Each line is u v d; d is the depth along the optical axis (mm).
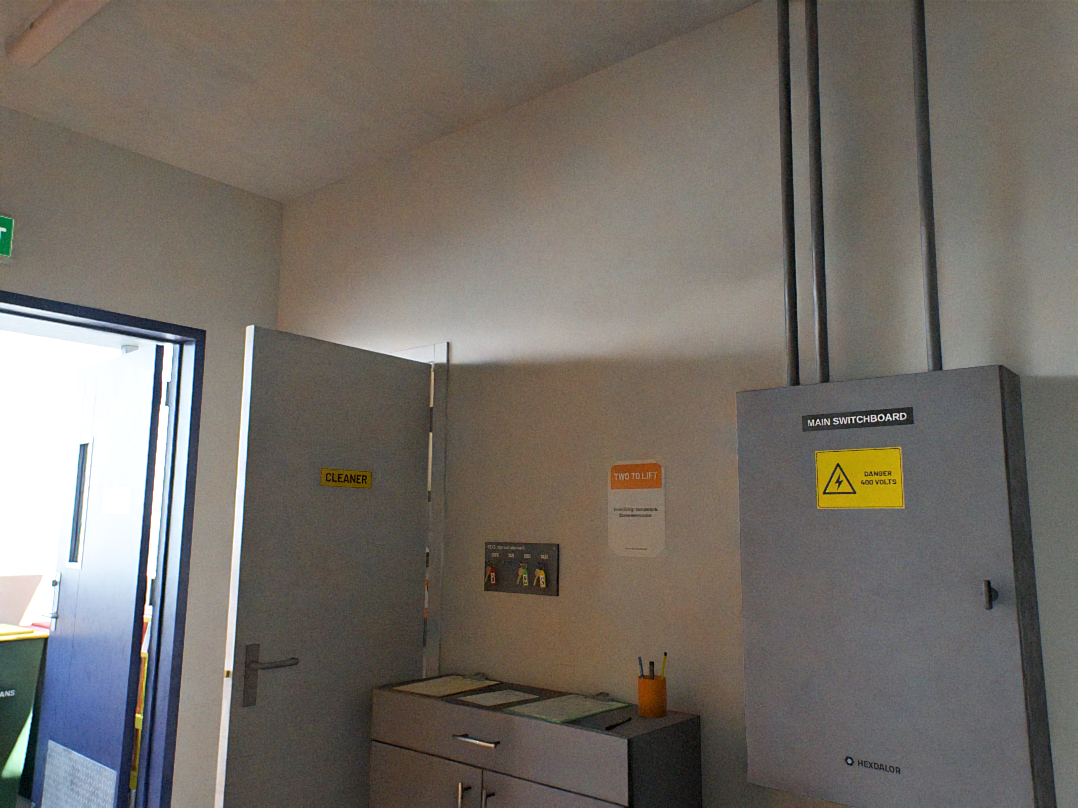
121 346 5670
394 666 3014
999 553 1793
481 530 3025
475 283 3193
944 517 1868
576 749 2207
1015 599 1766
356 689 2875
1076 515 1875
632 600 2581
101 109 3241
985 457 1830
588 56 2828
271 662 2561
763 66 2503
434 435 3222
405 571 3090
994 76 2089
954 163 2124
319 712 2752
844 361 2242
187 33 2735
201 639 3637
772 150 2451
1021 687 1743
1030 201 2005
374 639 2953
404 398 3155
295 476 2749
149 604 3689
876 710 1915
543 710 2397
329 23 2664
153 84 3051
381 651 2973
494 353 3085
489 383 3084
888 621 1919
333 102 3151
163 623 3610
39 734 4218
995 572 1794
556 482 2827
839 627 1987
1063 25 2008
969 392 1865
